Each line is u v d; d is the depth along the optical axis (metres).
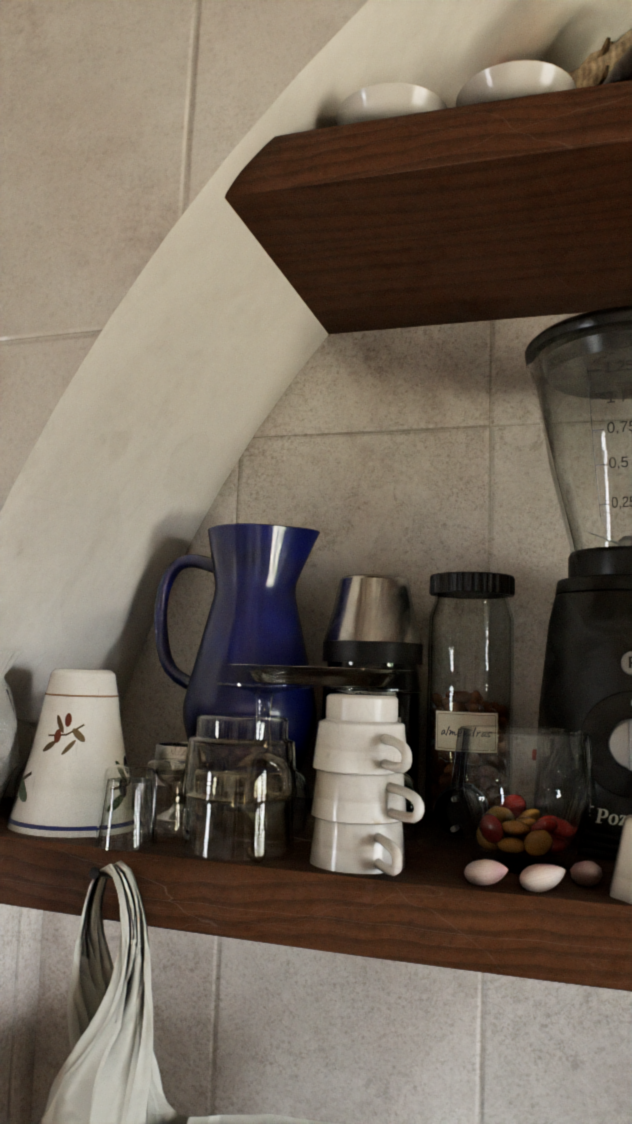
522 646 0.778
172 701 0.877
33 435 0.619
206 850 0.569
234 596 0.747
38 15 0.669
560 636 0.646
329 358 0.871
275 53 0.597
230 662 0.725
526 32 0.707
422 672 0.803
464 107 0.573
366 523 0.837
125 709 0.892
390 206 0.628
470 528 0.805
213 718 0.715
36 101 0.658
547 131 0.555
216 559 0.763
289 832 0.643
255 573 0.745
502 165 0.571
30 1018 0.870
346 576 0.756
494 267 0.716
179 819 0.665
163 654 0.799
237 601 0.744
